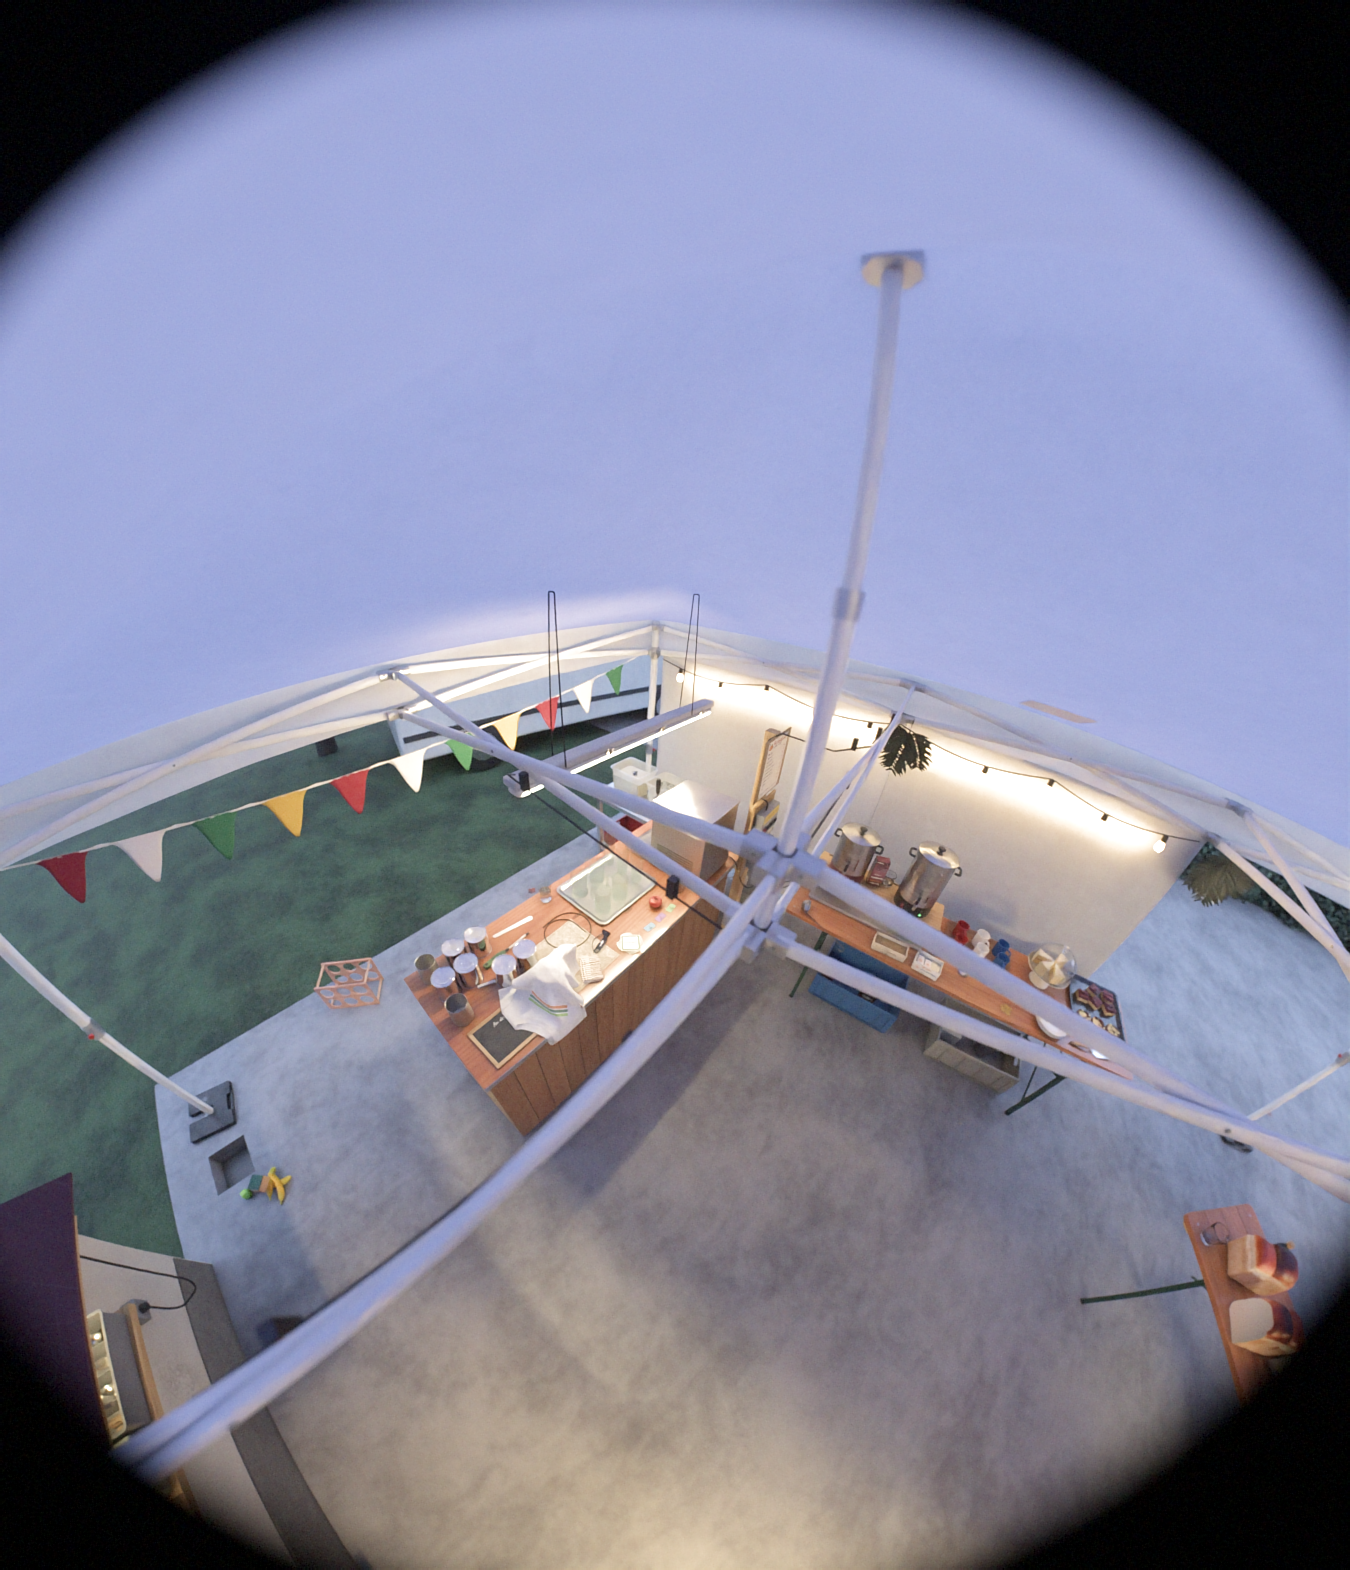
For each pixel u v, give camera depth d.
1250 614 0.308
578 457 0.555
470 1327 0.970
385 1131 1.641
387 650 1.299
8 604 0.097
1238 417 0.153
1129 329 0.171
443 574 0.806
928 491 0.589
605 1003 1.828
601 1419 0.726
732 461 0.708
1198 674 0.513
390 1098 1.799
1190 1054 1.695
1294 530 0.177
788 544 1.016
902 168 0.067
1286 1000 1.747
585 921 1.929
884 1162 1.623
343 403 0.244
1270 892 0.767
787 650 2.510
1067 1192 1.260
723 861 2.300
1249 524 0.223
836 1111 1.897
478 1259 1.219
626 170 0.071
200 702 0.927
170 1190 1.023
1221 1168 0.996
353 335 0.132
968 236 0.144
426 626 1.136
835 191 0.093
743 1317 1.074
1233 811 1.103
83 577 0.160
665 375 0.418
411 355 0.209
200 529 0.310
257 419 0.163
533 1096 1.630
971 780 2.060
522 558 0.871
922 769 2.097
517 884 3.399
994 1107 1.779
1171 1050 1.773
